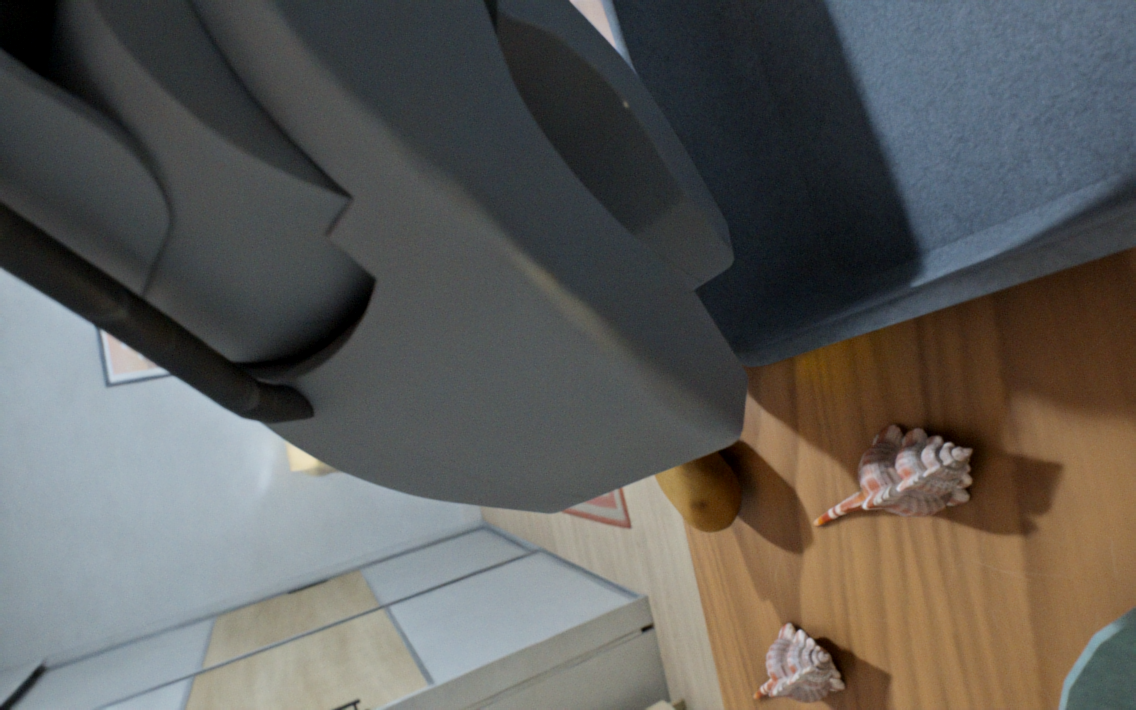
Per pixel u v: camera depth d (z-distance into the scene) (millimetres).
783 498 230
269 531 3394
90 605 3037
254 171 77
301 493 3482
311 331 117
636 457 121
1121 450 135
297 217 84
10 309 3042
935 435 172
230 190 80
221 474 3332
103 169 78
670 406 103
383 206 81
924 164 158
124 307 88
